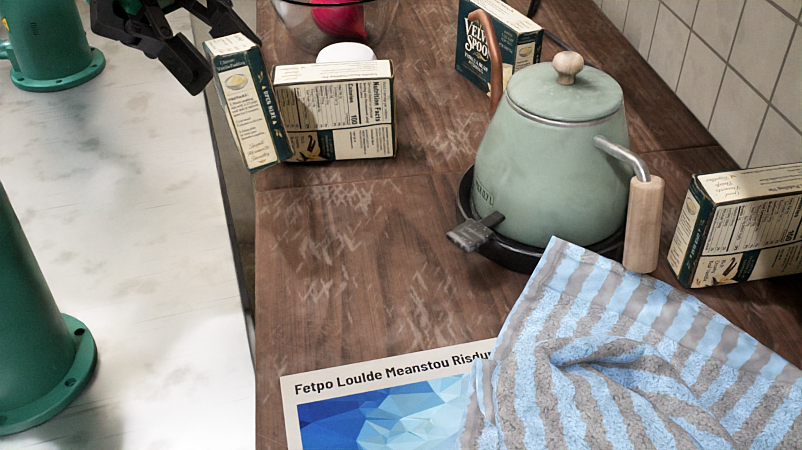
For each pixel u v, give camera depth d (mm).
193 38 1087
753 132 656
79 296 671
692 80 751
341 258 594
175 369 604
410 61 856
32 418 556
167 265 702
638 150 708
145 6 538
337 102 656
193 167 828
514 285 567
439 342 523
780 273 564
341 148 687
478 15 642
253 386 590
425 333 530
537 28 723
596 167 535
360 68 656
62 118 915
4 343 525
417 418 473
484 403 464
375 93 654
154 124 900
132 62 1029
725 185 518
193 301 664
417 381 496
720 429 404
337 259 593
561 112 521
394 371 503
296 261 591
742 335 491
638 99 782
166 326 641
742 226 519
